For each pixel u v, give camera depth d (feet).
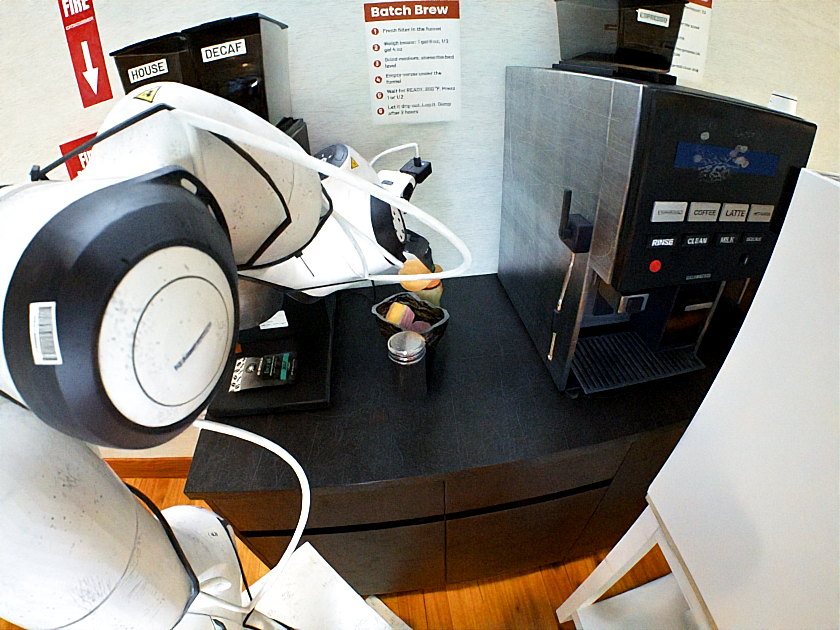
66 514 0.406
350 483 2.153
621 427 2.372
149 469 5.066
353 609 1.829
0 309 0.291
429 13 2.483
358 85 2.764
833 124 3.276
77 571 0.405
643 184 1.458
